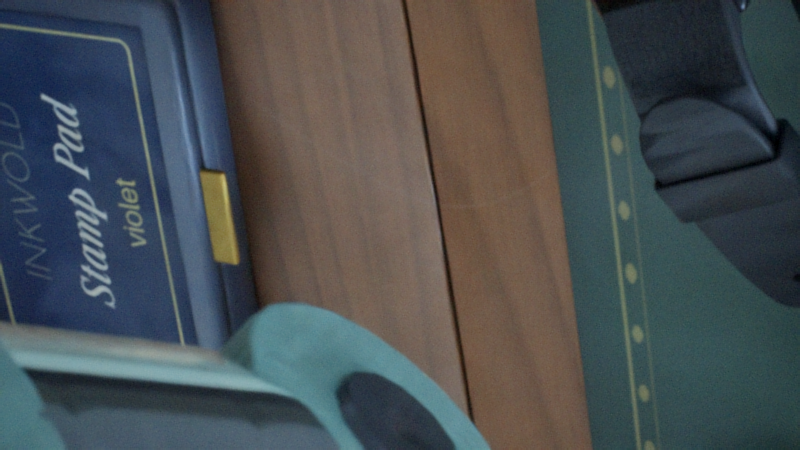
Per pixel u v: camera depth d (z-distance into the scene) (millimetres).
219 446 60
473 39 394
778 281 322
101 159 430
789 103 369
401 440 69
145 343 64
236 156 436
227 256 432
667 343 410
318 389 68
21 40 423
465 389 442
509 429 441
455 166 412
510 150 403
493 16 389
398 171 419
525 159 403
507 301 423
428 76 403
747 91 296
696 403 414
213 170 422
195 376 63
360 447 67
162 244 434
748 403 408
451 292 430
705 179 303
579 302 414
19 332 59
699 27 296
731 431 414
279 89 422
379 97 411
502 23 389
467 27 393
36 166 440
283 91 421
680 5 297
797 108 369
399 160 417
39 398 55
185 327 444
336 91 415
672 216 394
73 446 54
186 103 415
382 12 400
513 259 417
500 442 444
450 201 417
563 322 420
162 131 418
